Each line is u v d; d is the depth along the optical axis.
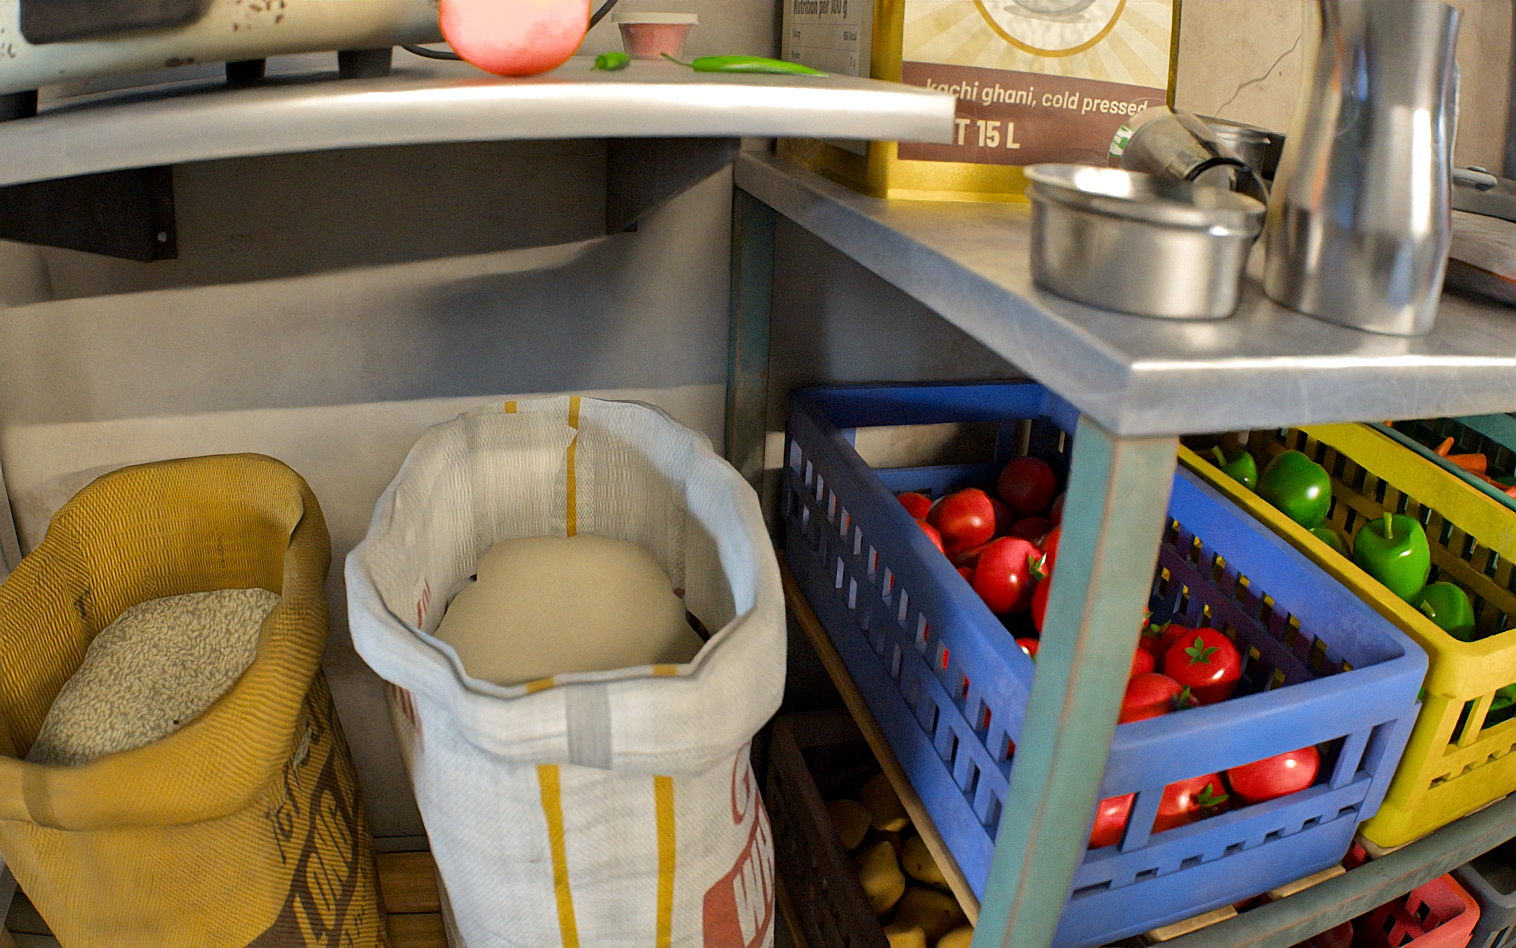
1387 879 0.576
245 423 0.877
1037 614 0.729
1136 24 0.668
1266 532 0.703
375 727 1.019
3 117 0.443
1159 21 0.671
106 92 0.701
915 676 0.693
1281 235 0.459
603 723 0.470
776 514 1.041
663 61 0.692
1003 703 0.549
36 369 0.803
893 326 0.998
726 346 0.965
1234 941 0.544
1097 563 0.393
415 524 0.666
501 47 0.420
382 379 0.897
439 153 0.839
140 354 0.828
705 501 0.706
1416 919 0.822
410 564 0.630
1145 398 0.370
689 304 0.942
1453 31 0.389
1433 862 0.586
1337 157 0.422
